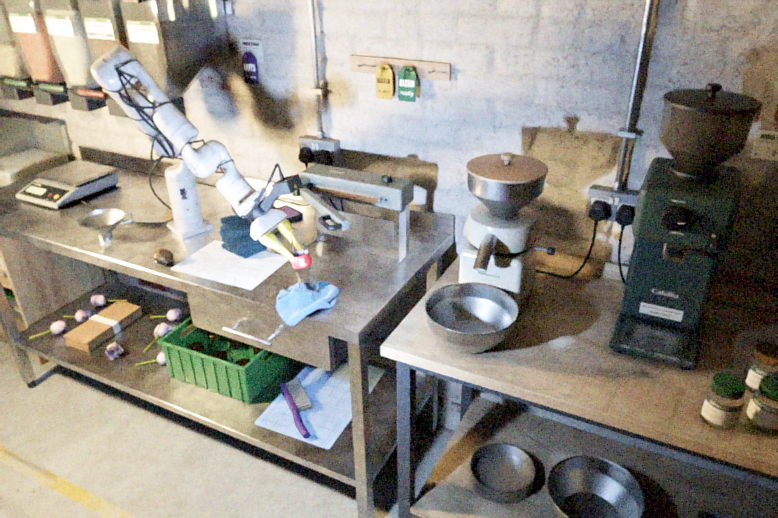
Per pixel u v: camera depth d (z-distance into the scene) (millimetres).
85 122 2669
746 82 1481
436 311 1613
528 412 2239
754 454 1222
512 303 1559
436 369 1499
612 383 1417
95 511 2125
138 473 2272
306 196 1784
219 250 1940
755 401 1270
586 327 1615
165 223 2126
